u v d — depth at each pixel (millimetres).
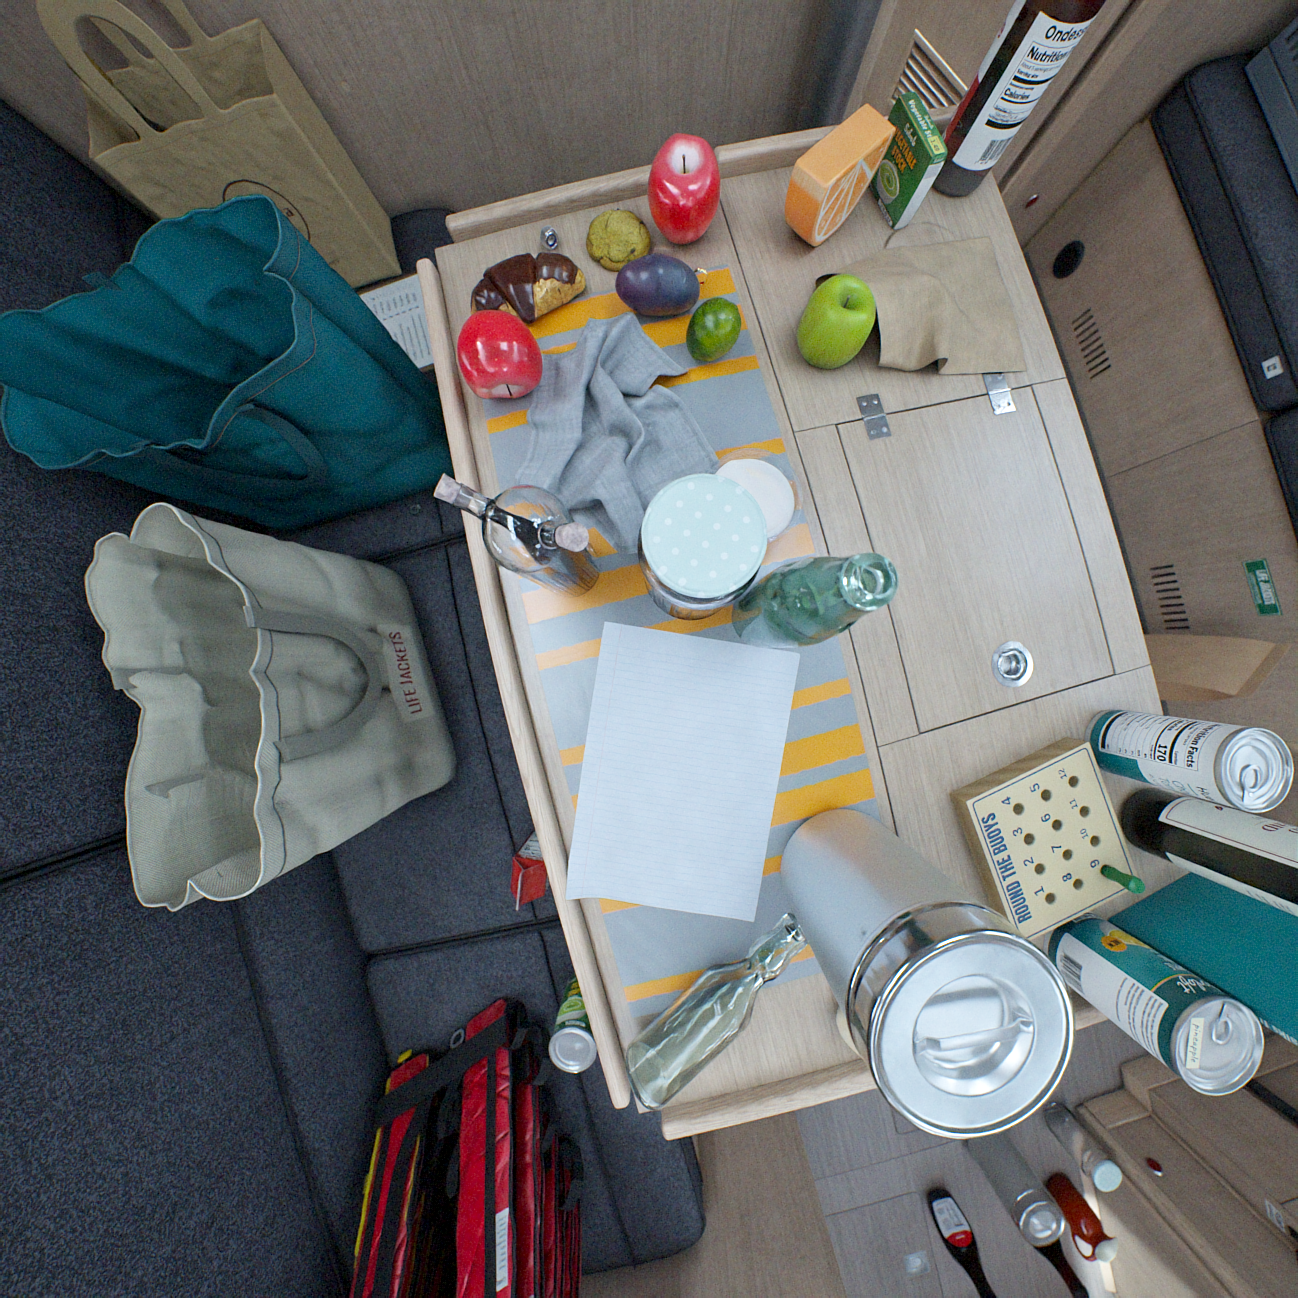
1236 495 843
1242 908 337
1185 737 313
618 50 569
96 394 443
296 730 371
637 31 553
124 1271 332
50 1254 300
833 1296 552
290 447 457
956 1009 212
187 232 362
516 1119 523
